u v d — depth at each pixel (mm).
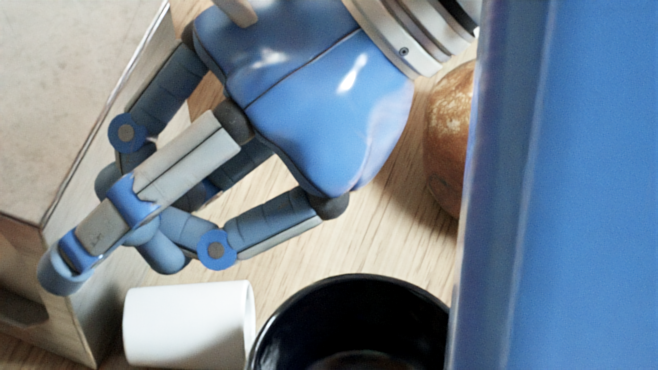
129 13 713
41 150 681
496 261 274
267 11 609
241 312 780
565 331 276
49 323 777
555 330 276
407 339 789
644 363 277
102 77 698
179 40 644
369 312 777
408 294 749
